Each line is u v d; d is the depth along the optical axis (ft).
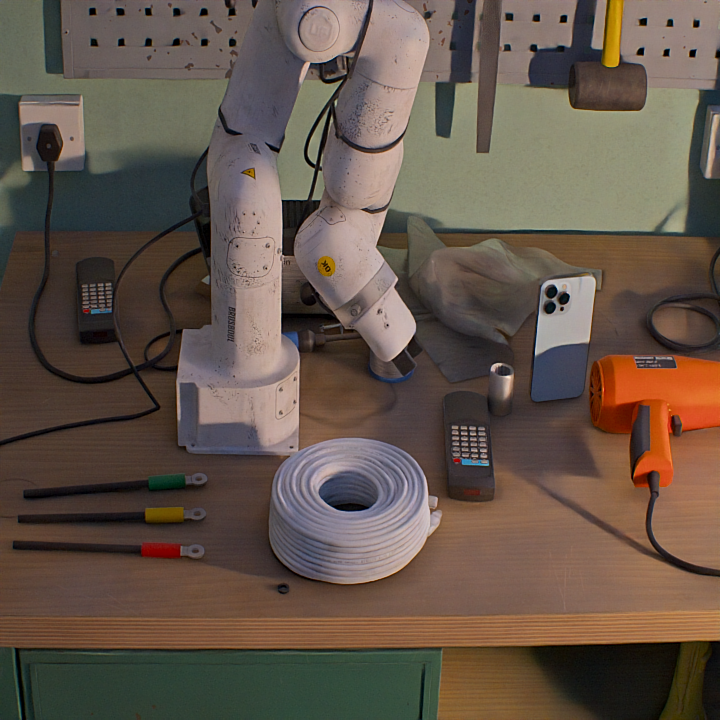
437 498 5.356
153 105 6.756
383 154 5.216
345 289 5.401
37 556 5.062
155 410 5.727
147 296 6.478
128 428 5.687
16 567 5.010
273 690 5.210
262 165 5.333
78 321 6.292
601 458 5.652
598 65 6.541
